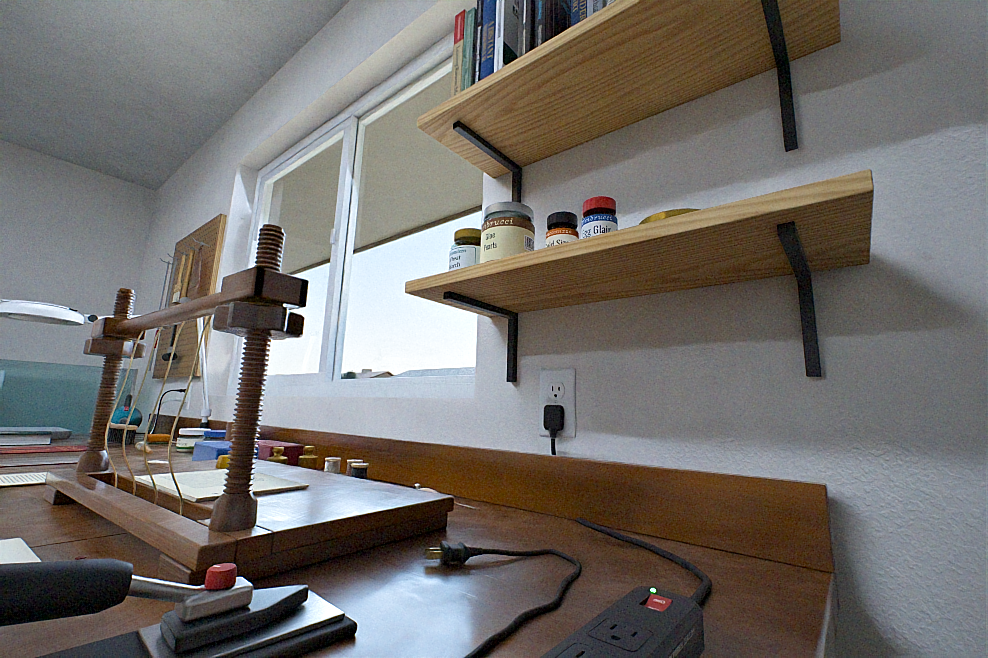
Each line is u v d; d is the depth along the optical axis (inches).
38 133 92.96
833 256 19.40
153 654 9.97
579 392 28.49
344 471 40.83
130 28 65.79
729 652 11.81
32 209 98.46
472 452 31.47
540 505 27.31
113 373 28.48
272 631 11.15
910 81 20.36
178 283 80.82
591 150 30.96
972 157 18.63
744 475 21.06
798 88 23.27
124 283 109.88
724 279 23.11
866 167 20.88
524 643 11.91
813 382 20.82
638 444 25.55
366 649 11.34
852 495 19.29
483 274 23.96
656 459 24.78
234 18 63.45
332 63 60.32
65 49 70.20
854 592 18.75
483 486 30.35
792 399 21.23
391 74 56.70
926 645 17.21
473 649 11.52
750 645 12.22
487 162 34.24
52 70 74.82
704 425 23.50
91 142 95.57
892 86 20.75
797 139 22.91
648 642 9.77
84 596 9.09
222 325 16.69
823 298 21.11
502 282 25.03
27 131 92.39
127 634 11.07
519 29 26.87
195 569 13.74
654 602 12.05
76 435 71.10
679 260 20.55
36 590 8.61
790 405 21.24
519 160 33.82
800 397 21.05
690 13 21.04
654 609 11.46
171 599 10.43
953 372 17.95
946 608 17.04
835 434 20.00
